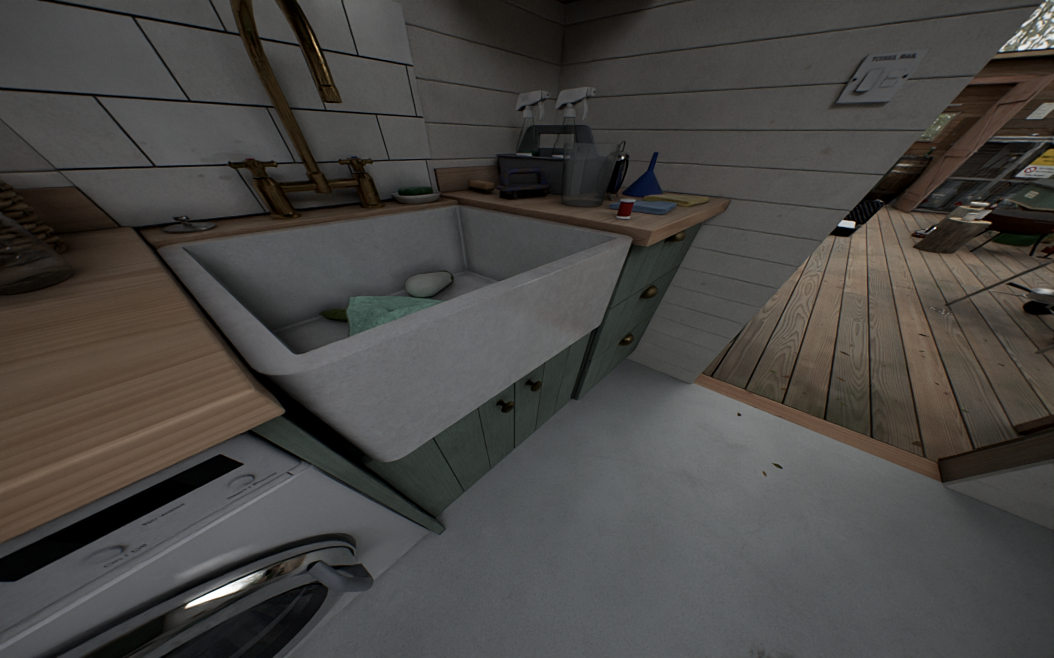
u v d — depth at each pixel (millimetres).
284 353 231
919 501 903
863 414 1193
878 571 752
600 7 738
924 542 810
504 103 811
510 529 817
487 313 334
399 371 286
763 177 750
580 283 467
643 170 905
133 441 148
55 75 363
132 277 304
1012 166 4192
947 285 2341
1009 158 4402
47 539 188
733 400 1244
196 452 173
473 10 639
